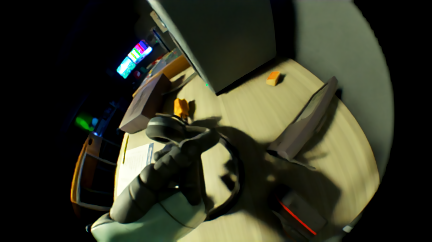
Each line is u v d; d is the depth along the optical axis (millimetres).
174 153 58
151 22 1154
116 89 1959
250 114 171
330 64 104
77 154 664
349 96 84
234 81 221
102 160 464
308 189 75
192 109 244
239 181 97
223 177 132
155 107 279
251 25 132
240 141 153
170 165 54
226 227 85
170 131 147
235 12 108
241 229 78
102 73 1416
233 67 186
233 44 150
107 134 1732
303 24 110
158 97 300
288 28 158
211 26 115
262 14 119
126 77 1789
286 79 177
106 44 965
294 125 100
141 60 1644
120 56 1345
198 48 134
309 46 133
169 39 1565
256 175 116
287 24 151
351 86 73
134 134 332
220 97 226
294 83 164
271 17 126
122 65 1520
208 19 106
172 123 154
